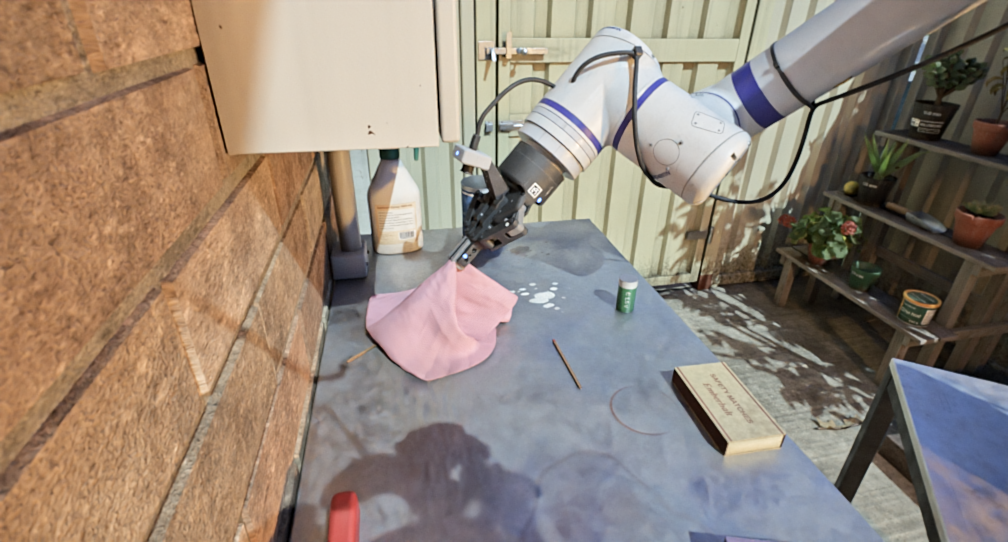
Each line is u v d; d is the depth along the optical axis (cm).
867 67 56.5
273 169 47.3
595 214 216.8
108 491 18.7
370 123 35.7
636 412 53.7
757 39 193.3
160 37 26.1
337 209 73.4
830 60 56.1
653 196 216.4
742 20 189.6
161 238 24.5
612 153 204.9
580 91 58.6
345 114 35.1
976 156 176.5
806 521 42.7
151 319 22.8
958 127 203.5
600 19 178.6
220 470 28.8
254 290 39.8
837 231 205.8
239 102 33.3
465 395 55.5
